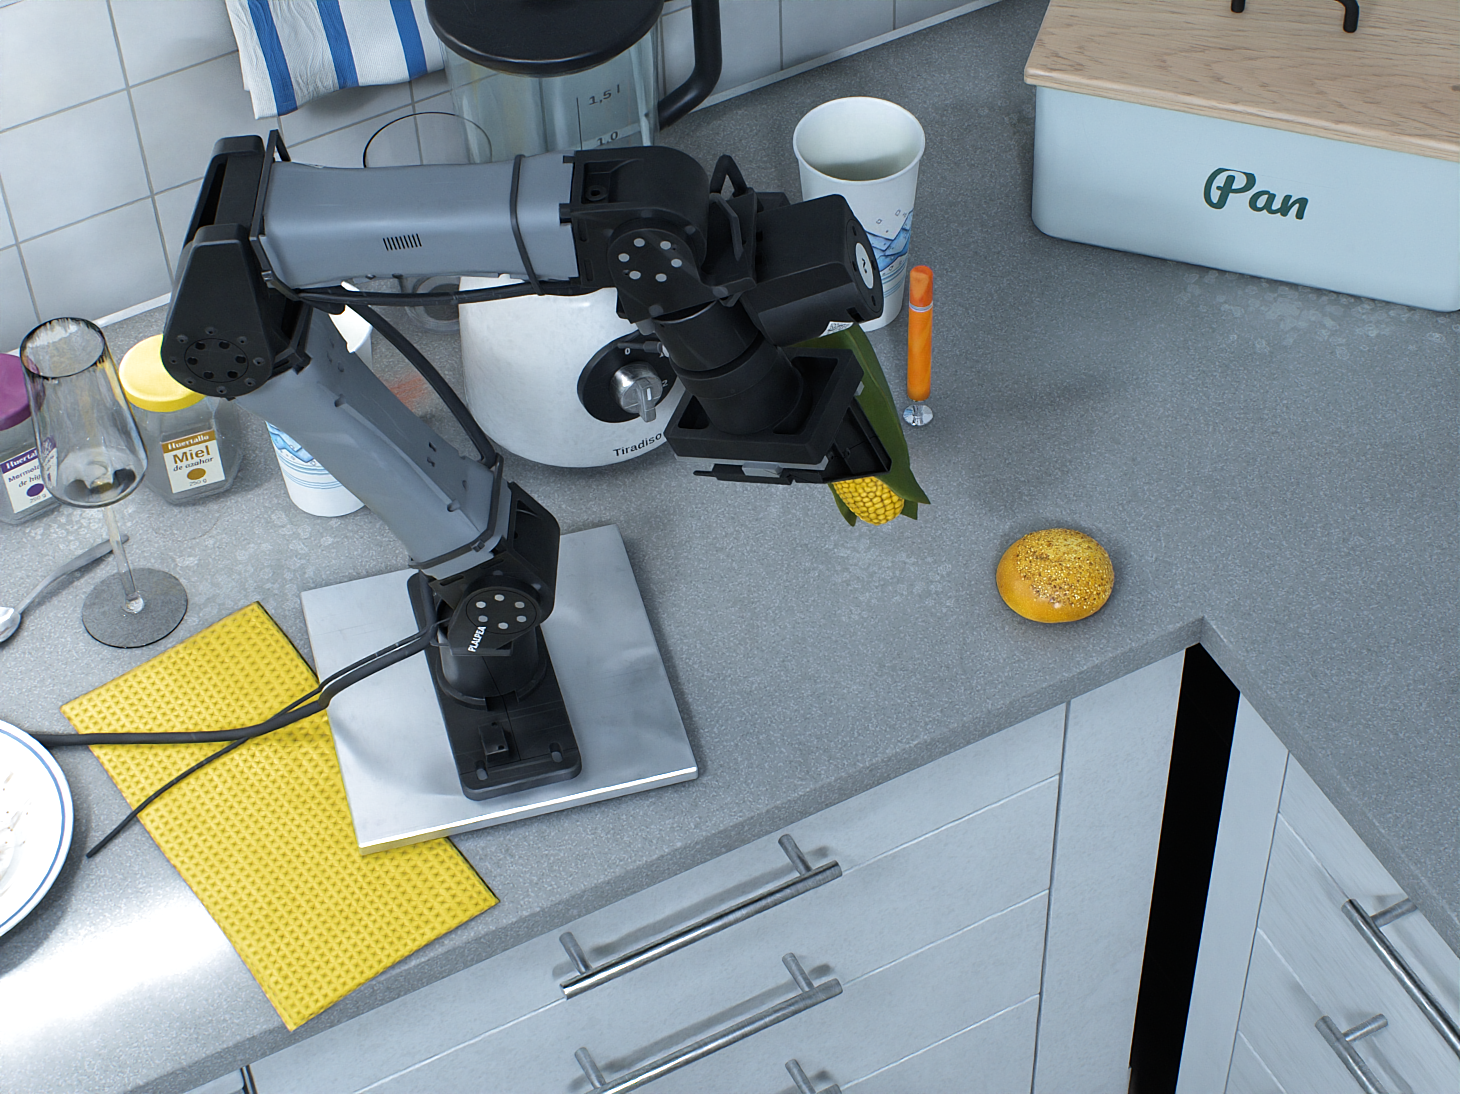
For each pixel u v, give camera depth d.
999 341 2.166
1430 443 2.093
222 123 2.123
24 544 2.058
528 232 1.616
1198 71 2.103
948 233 2.240
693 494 2.075
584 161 1.630
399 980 1.834
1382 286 2.170
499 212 1.616
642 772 1.902
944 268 2.216
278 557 2.045
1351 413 2.113
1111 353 2.155
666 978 2.062
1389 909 1.960
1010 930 2.253
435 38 2.079
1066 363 2.150
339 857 1.879
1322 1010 2.167
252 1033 1.800
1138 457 2.089
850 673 1.970
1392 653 1.972
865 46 2.379
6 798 1.907
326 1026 1.830
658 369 2.035
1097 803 2.184
